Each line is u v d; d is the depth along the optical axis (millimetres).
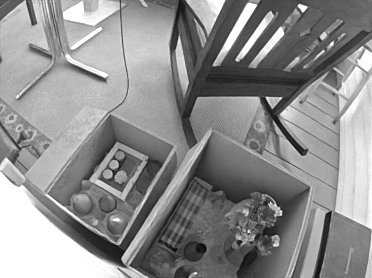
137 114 1114
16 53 1257
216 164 706
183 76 1324
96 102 1116
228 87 912
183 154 1031
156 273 620
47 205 791
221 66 753
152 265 633
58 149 669
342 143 1231
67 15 1576
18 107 1015
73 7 1669
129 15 1673
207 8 681
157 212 450
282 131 1148
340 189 1033
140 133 767
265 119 1241
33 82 1095
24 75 1149
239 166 650
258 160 588
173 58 1282
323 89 1559
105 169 818
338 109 1459
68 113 1050
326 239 562
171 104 1185
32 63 1216
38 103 1052
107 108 1105
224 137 594
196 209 739
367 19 460
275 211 524
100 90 1165
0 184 306
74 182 707
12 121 961
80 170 719
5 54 1240
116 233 669
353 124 1181
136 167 845
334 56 725
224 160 668
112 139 872
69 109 1064
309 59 735
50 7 897
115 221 645
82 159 704
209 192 794
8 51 1262
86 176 780
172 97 1214
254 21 530
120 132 831
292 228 521
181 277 647
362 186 846
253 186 691
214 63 749
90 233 772
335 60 725
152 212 572
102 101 1125
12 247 106
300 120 1301
